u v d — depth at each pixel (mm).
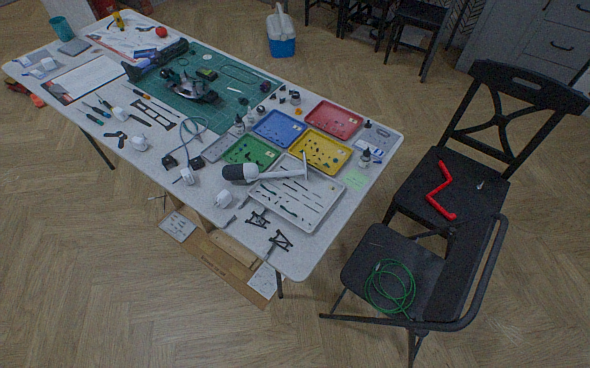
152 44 1570
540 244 1745
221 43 2950
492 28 2329
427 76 2658
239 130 1184
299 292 1584
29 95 2489
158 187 1965
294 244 933
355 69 2713
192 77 1352
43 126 2283
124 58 1500
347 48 2908
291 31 2644
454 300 837
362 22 3137
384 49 2900
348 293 1582
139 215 1845
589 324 1500
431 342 1451
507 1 2171
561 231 1794
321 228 965
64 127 2277
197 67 1454
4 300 1555
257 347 1436
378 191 1953
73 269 1650
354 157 1136
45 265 1662
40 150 2144
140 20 1710
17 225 1803
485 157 2123
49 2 2787
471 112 2391
